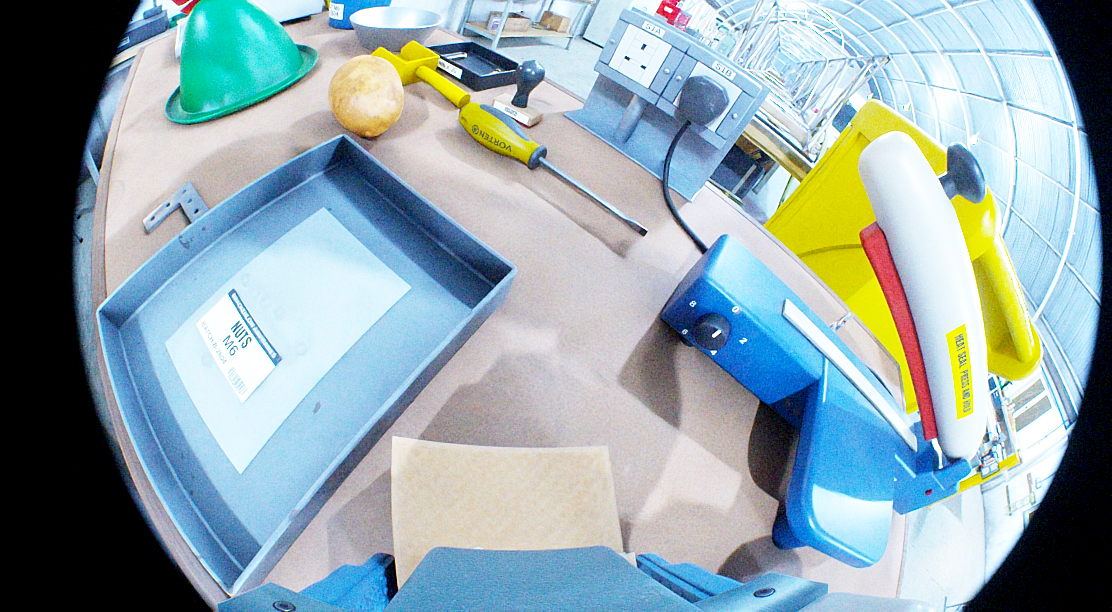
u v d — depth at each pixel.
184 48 0.121
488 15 3.012
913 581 0.793
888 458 0.167
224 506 0.061
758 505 0.184
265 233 0.164
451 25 2.812
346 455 0.103
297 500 0.090
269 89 0.243
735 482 0.193
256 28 0.189
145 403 0.055
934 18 3.276
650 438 0.197
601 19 4.651
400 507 0.083
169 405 0.068
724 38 8.840
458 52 0.457
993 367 0.453
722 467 0.198
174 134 0.149
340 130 0.259
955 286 0.121
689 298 0.232
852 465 0.152
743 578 0.140
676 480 0.182
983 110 3.467
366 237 0.203
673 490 0.177
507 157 0.326
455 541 0.083
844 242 0.684
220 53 0.160
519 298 0.230
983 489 1.772
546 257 0.263
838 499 0.131
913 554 0.975
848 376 0.212
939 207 0.119
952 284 0.123
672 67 0.338
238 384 0.099
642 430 0.199
